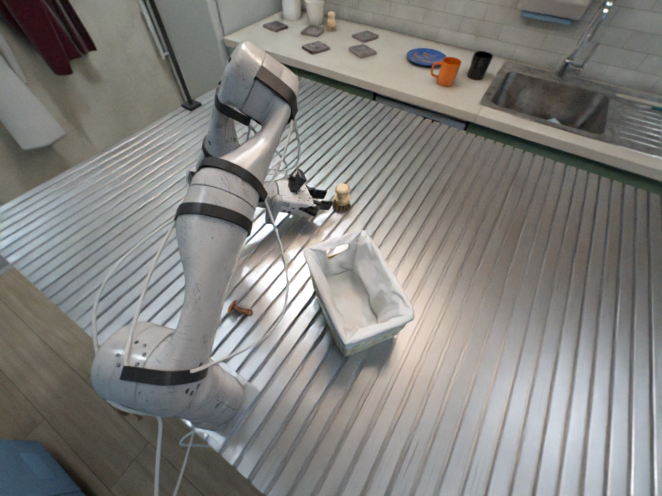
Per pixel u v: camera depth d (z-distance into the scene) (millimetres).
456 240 838
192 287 335
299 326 682
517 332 682
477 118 1176
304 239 831
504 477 524
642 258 811
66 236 824
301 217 893
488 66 1294
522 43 1409
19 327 1550
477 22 1444
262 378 615
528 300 730
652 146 1064
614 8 1185
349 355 640
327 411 581
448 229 863
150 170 993
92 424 1300
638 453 548
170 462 1225
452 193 951
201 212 349
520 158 1083
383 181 979
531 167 1035
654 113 1194
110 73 1731
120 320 684
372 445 549
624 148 1047
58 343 1504
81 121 1714
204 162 379
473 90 1279
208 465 1221
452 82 1281
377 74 1353
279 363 633
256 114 442
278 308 707
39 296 1656
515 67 1414
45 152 1635
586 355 653
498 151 1086
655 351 661
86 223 853
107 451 1243
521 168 1030
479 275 771
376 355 646
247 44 399
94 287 732
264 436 555
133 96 1892
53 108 1581
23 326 1554
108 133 1863
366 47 1495
